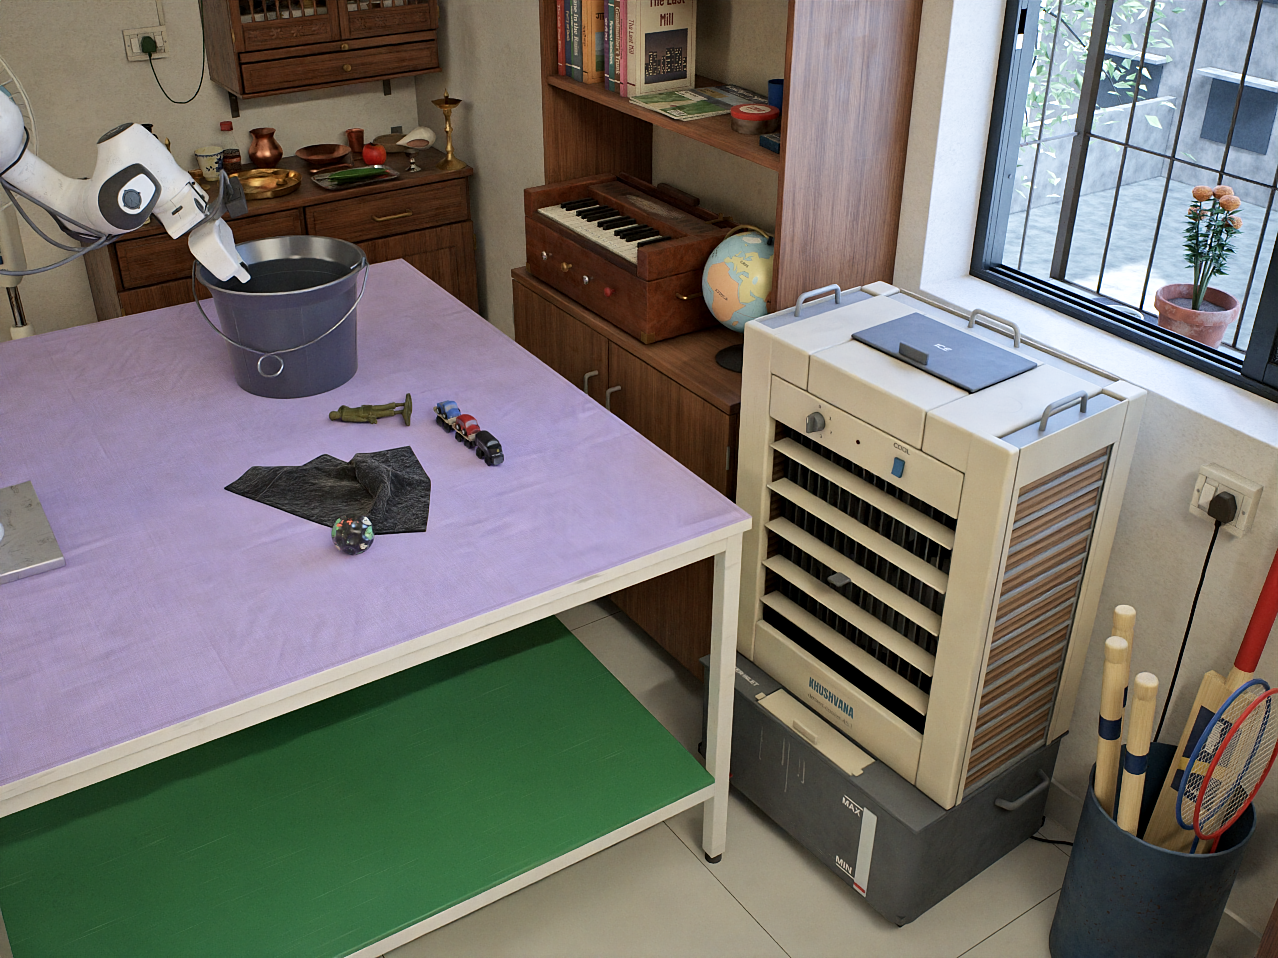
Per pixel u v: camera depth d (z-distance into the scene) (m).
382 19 3.601
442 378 2.440
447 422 2.230
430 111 4.020
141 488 2.073
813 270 2.325
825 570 2.259
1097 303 2.304
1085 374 1.982
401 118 4.084
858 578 2.122
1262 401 2.002
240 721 1.640
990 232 2.412
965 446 1.813
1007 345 2.076
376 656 1.706
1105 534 2.031
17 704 1.602
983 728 2.058
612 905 2.306
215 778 2.263
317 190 3.604
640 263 2.500
